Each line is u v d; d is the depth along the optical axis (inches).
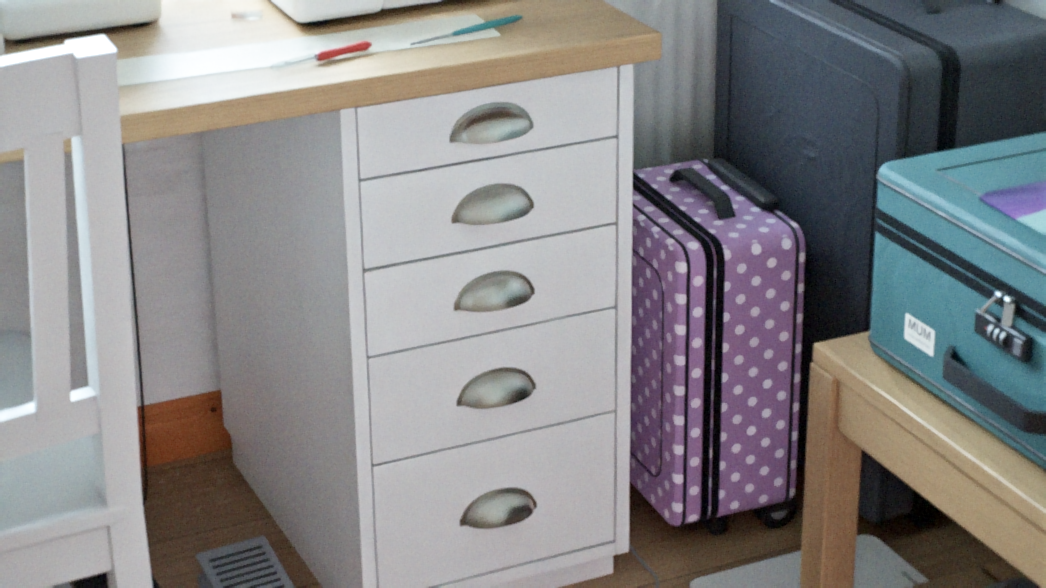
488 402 99.50
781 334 107.77
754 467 110.31
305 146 97.21
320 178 96.03
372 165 93.52
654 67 121.45
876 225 87.29
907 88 100.59
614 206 99.66
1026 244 78.72
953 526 113.31
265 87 88.56
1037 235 79.50
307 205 98.55
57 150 72.42
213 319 119.54
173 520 114.82
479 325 98.91
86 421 78.42
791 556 108.91
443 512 101.91
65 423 77.95
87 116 72.39
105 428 78.54
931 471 84.81
